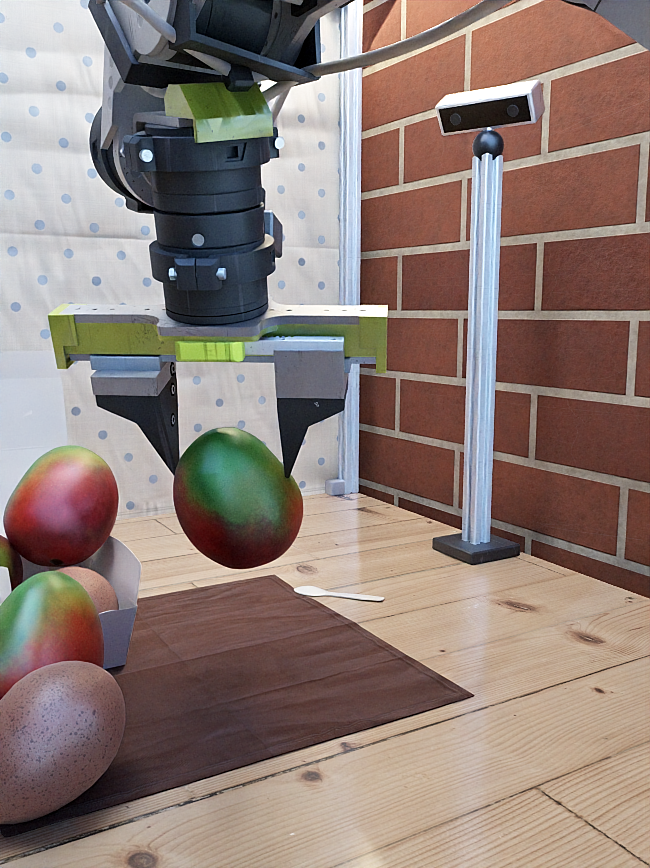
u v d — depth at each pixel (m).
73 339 0.444
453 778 0.397
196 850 0.344
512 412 0.835
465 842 0.349
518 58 0.790
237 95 0.375
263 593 0.653
